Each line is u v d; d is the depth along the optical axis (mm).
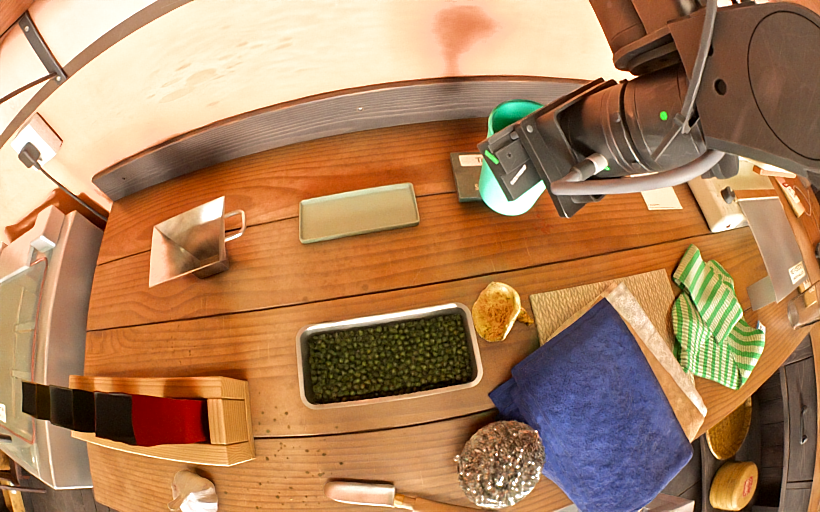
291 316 358
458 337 329
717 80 64
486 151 199
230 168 450
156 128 365
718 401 282
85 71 221
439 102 432
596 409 248
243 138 423
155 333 350
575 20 313
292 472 289
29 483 685
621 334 269
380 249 387
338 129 451
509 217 399
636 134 129
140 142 375
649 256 372
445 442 301
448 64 386
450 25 328
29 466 187
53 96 216
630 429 234
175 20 233
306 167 441
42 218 322
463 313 322
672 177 100
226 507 267
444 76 405
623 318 291
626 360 259
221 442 246
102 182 394
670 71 99
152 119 347
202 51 287
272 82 364
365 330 340
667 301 340
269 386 327
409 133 459
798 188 439
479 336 343
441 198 412
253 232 403
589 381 258
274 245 394
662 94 105
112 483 259
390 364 321
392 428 313
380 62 371
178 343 345
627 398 246
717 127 72
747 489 494
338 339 331
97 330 355
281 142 450
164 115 351
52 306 307
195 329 353
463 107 445
